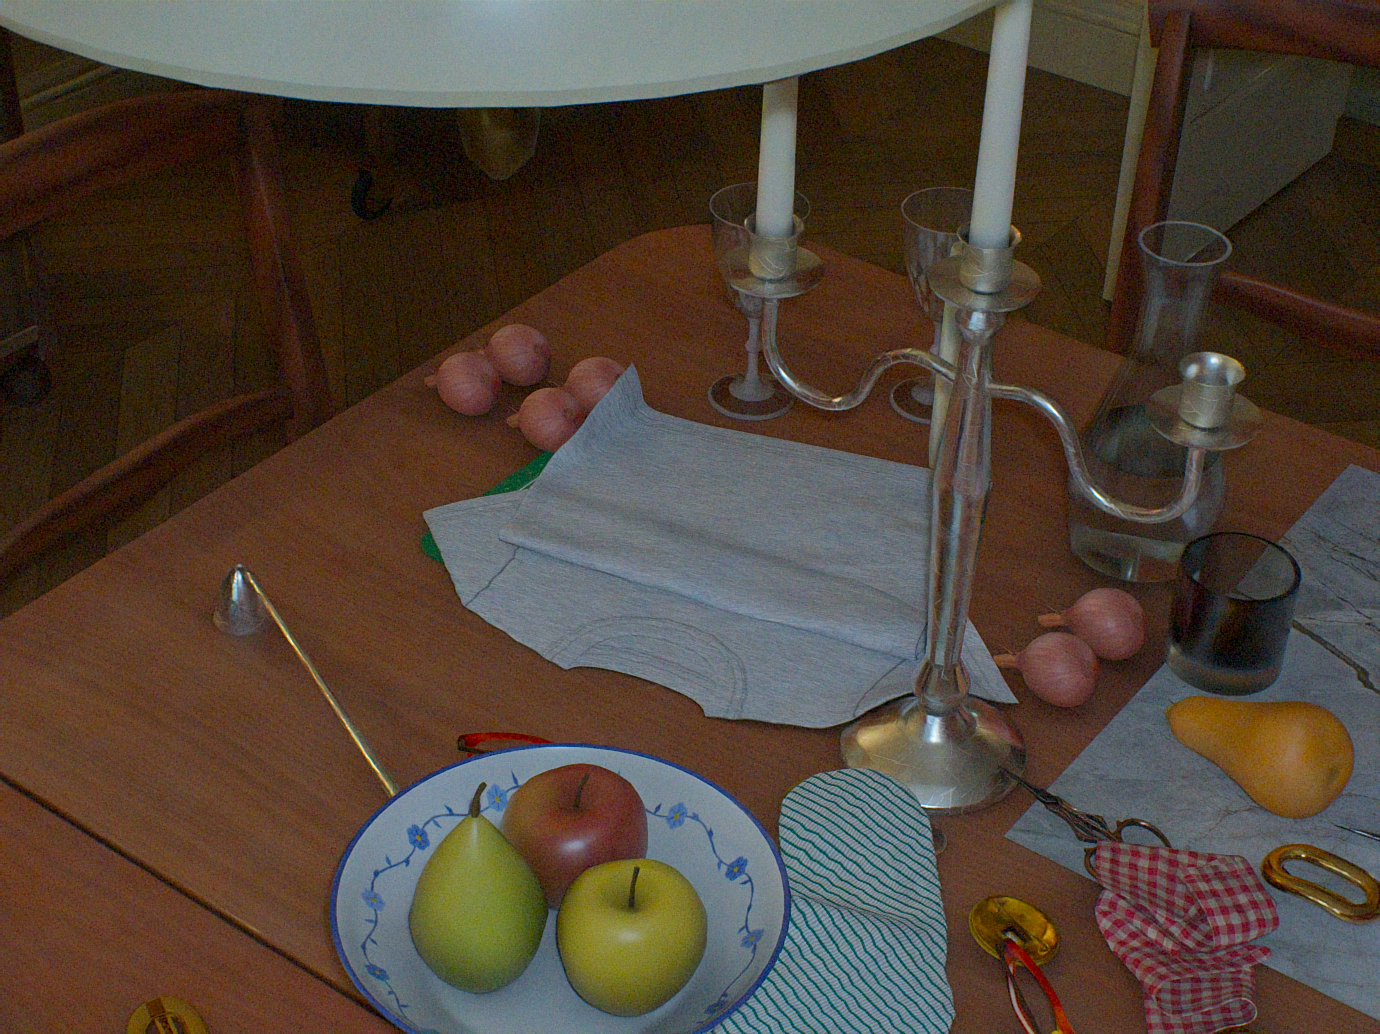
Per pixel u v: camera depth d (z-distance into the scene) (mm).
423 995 1115
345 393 3122
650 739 1415
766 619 1498
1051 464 1670
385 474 1642
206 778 1378
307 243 3458
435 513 1597
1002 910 1290
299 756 1396
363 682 1454
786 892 1133
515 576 1538
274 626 1498
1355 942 1287
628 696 1448
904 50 4073
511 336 1716
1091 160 3739
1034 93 3941
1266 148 3540
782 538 1579
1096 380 1765
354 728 1386
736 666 1466
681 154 3724
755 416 1714
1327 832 1360
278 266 1814
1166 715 1427
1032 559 1575
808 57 657
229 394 3113
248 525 1588
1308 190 3670
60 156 1649
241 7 633
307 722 1421
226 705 1433
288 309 1829
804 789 1359
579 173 3662
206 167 3652
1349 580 1563
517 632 1494
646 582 1526
